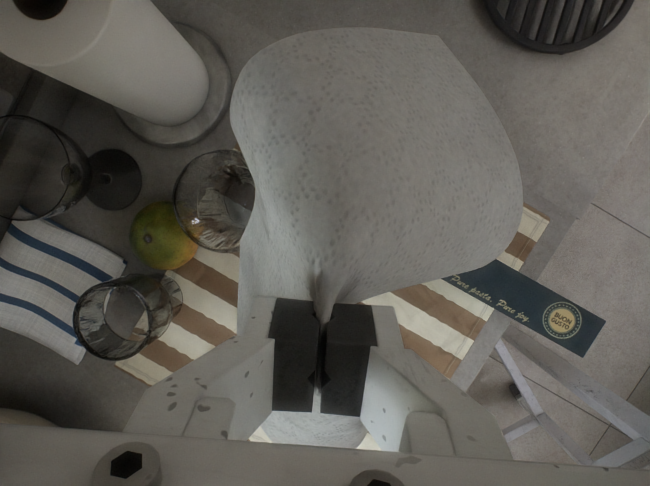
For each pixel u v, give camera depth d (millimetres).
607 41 513
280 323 85
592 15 511
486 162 118
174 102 451
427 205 101
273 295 133
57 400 567
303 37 105
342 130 96
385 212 92
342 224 89
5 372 565
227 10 519
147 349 557
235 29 521
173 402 63
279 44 104
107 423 568
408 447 61
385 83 107
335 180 92
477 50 517
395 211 94
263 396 83
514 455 1505
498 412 1493
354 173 92
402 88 110
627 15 510
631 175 1413
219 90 516
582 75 517
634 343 1461
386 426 80
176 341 556
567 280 1448
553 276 1448
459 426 63
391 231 94
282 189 98
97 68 321
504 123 524
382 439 82
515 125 524
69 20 294
